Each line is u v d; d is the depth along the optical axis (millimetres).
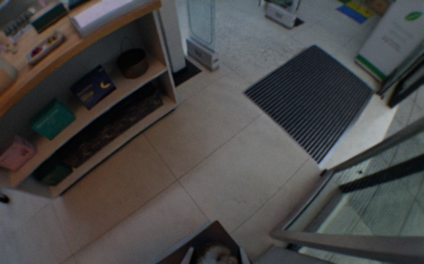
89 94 869
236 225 1057
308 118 1267
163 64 1000
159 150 1313
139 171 1269
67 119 888
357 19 1802
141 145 1347
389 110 1198
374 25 1753
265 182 1135
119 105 1182
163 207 1154
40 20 643
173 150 1300
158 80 1325
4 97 513
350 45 1579
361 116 1217
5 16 1220
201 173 1213
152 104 1255
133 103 1171
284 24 1721
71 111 927
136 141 1365
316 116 1267
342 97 1308
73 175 1209
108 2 639
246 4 2038
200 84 1508
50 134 867
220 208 1110
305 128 1240
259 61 1555
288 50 1591
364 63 1355
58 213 1209
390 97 1249
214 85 1488
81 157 1171
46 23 675
